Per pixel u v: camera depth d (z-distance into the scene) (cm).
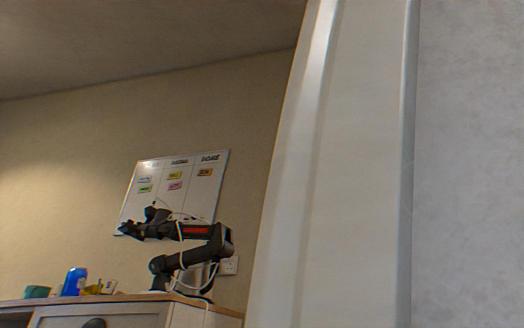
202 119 236.1
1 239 215.4
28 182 232.5
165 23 225.6
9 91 263.8
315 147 19.0
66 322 142.2
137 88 256.8
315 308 15.4
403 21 21.6
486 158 19.6
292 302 15.9
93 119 249.6
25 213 221.8
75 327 140.9
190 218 205.5
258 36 241.6
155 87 254.6
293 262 16.7
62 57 240.4
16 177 235.6
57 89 265.5
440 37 23.4
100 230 209.9
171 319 139.6
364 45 21.2
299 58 21.6
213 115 236.3
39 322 143.1
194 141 229.3
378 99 19.5
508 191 18.8
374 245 16.3
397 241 16.4
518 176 19.0
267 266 16.4
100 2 208.4
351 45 21.3
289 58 248.7
